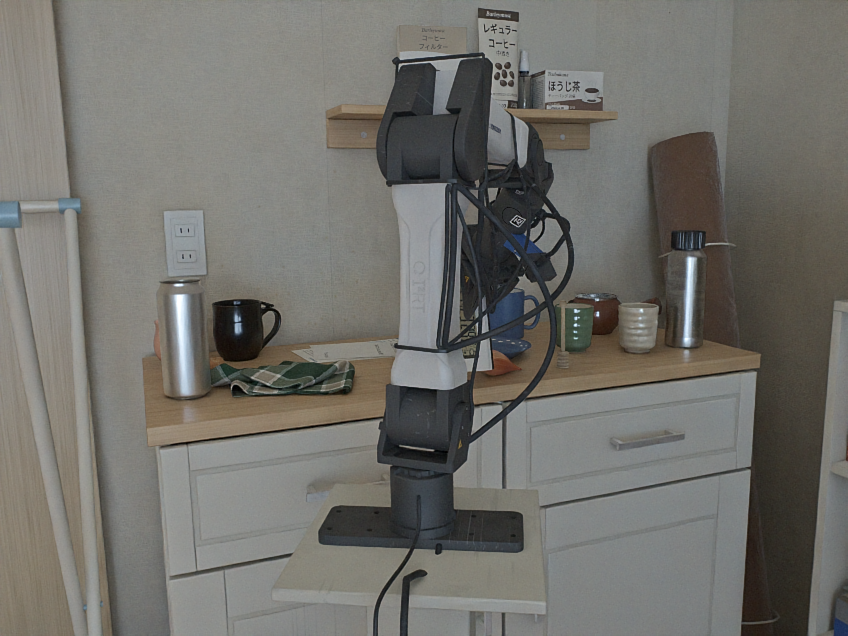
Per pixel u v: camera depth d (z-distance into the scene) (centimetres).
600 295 152.2
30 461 127.7
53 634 133.5
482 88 70.6
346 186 145.1
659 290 176.2
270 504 100.2
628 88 164.6
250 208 139.1
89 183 128.7
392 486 72.5
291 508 101.4
